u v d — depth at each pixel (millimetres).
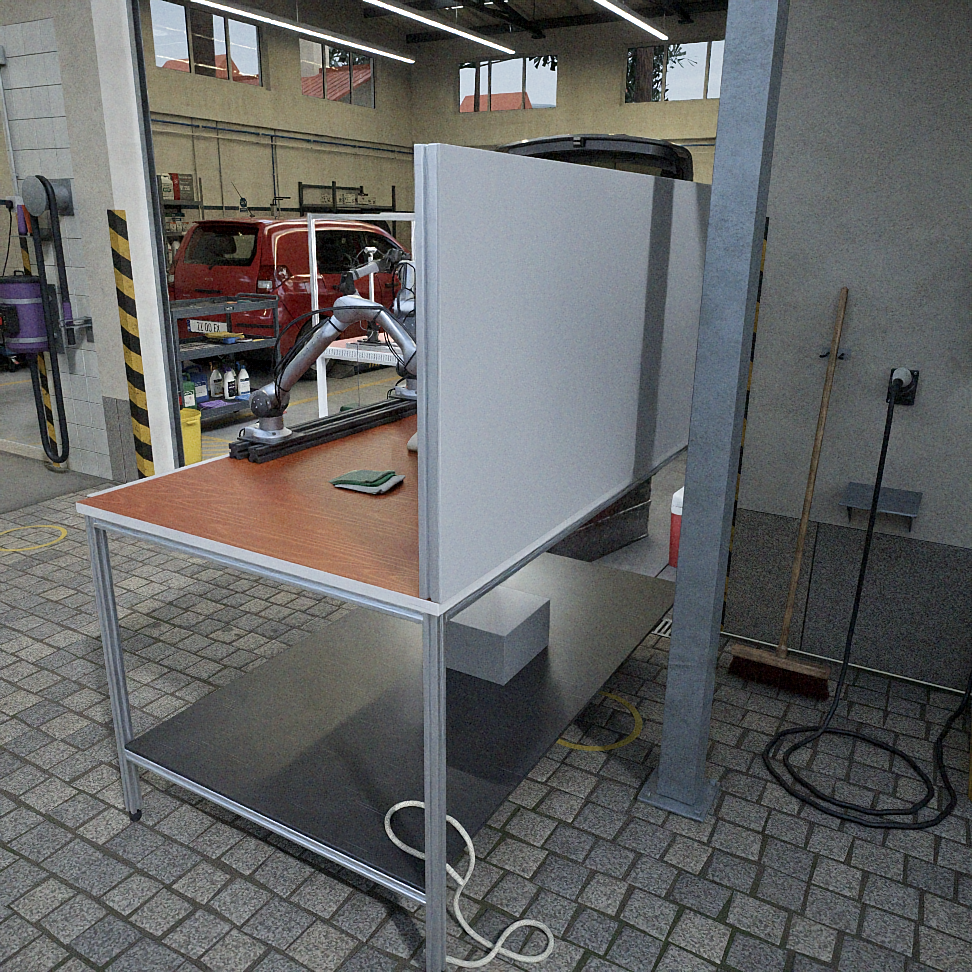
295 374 2189
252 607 3304
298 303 7504
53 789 2241
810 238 2659
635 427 2096
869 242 2578
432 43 13037
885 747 2463
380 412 2605
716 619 2068
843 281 2643
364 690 2311
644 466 2208
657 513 4438
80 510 1873
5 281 4442
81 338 4651
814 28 2505
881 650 2881
